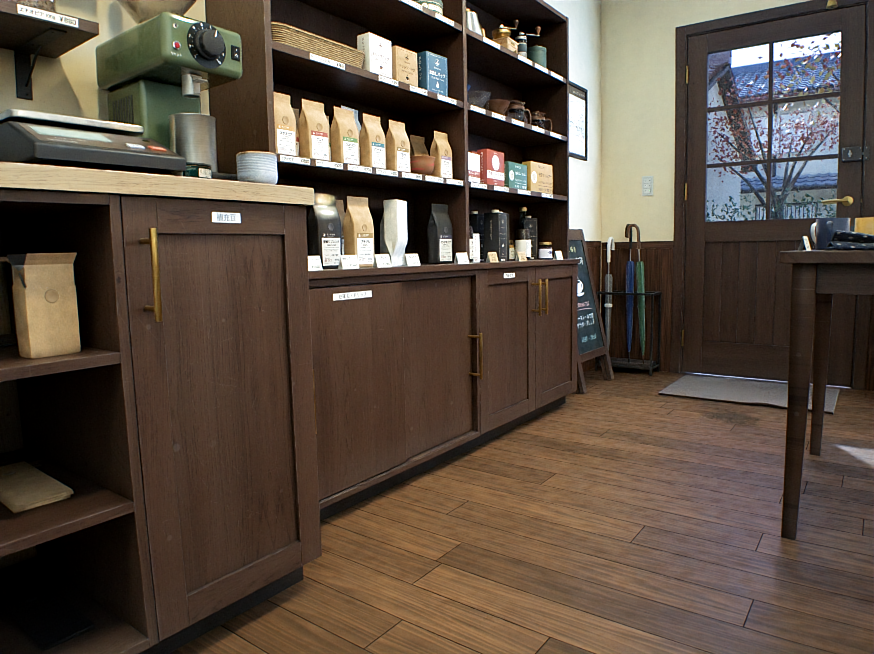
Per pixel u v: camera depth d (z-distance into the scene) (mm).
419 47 2273
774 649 1120
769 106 3282
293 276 1267
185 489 1099
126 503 1004
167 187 1017
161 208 1026
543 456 2267
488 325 2326
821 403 2154
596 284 3918
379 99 2038
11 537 876
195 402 1108
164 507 1059
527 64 2553
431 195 2313
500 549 1558
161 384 1044
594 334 3469
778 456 2187
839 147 3103
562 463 2186
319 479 1657
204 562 1138
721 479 1987
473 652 1149
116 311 977
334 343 1676
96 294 1014
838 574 1372
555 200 2891
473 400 2289
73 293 975
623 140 3788
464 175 2216
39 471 1122
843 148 3067
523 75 2715
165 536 1062
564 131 2891
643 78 3671
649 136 3690
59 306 958
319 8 1918
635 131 3737
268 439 1247
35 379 1223
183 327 1081
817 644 1126
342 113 1788
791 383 1514
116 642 1031
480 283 2250
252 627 1238
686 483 1963
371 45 1839
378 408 1837
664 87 3604
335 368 1684
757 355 3455
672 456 2226
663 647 1143
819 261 1422
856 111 3039
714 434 2475
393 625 1241
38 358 934
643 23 3632
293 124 1617
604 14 3767
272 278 1234
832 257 1405
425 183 2095
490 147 2792
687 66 3499
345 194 2070
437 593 1358
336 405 1694
